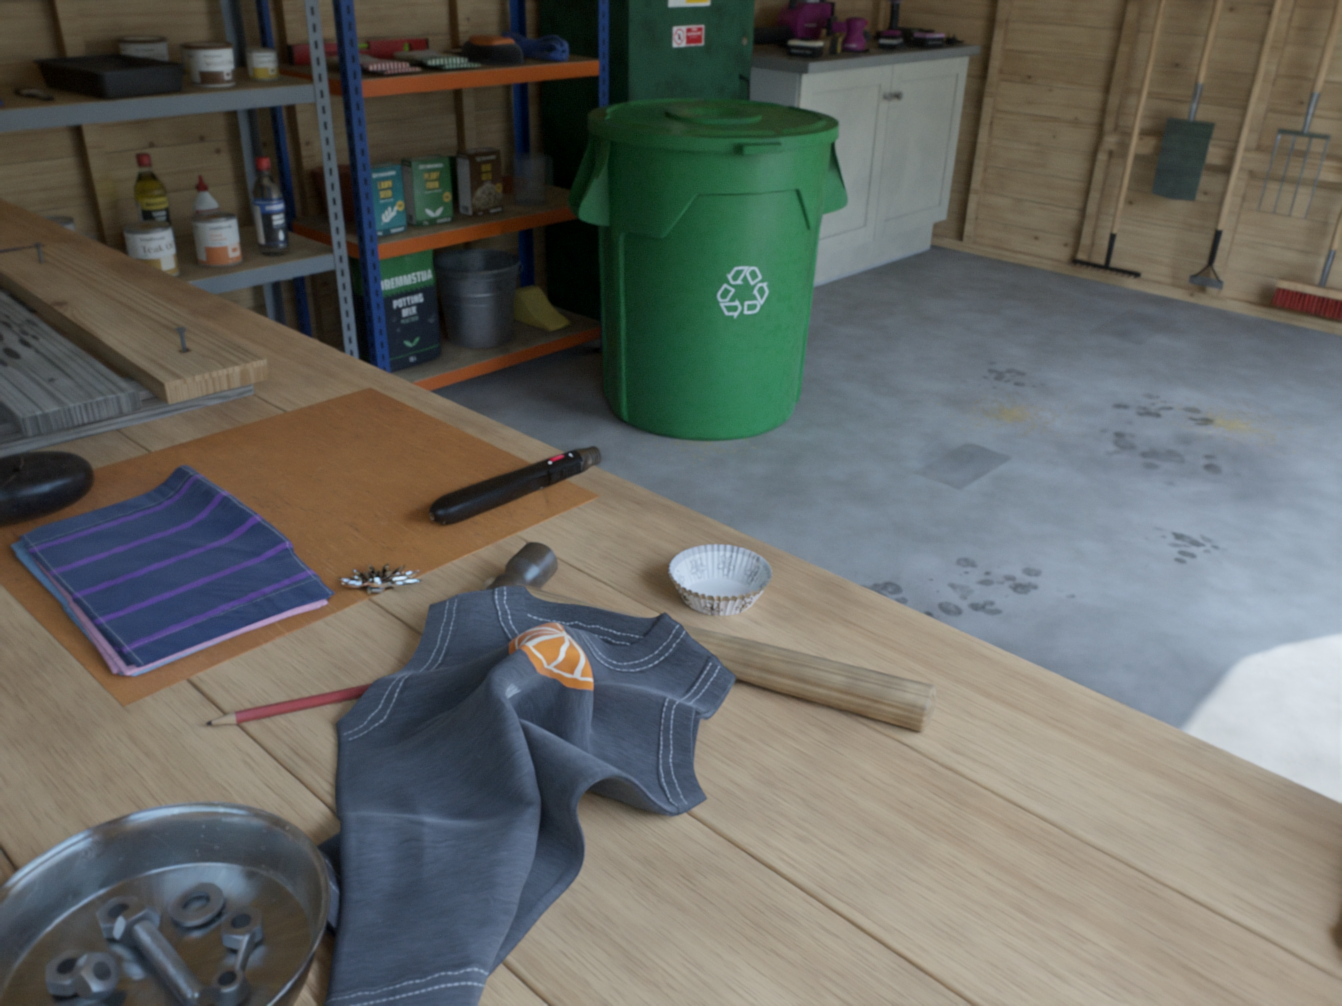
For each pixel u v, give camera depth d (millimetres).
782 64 4031
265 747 638
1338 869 575
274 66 2783
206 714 661
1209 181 4427
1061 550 2702
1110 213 4734
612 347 3259
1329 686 2237
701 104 3264
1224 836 594
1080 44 4591
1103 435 3332
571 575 813
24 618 745
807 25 4381
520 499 915
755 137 2776
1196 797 621
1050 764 642
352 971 492
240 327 1277
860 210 4596
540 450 1003
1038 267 4985
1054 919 541
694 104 3261
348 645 728
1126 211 4686
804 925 534
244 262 2854
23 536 816
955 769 637
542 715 644
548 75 3278
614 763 626
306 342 1238
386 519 879
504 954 510
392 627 747
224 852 540
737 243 2925
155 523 837
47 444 978
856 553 2661
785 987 502
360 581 783
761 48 4369
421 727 642
